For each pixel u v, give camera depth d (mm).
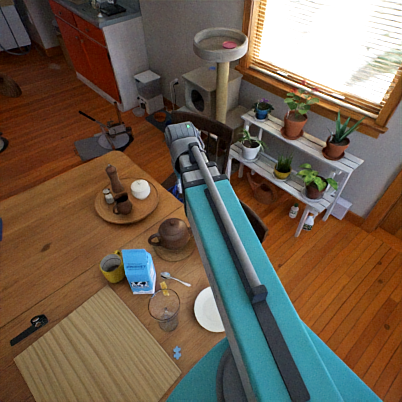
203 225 514
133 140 3006
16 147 2951
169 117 3297
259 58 2228
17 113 3315
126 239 1350
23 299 1183
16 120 3236
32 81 3750
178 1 2495
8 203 1498
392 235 2256
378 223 2210
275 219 2359
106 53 2926
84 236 1365
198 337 1076
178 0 2490
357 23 1675
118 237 1358
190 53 2693
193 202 549
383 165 1923
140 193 1414
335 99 1963
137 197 1431
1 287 1217
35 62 4057
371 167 1985
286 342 393
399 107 1696
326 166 2229
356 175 2092
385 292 1977
